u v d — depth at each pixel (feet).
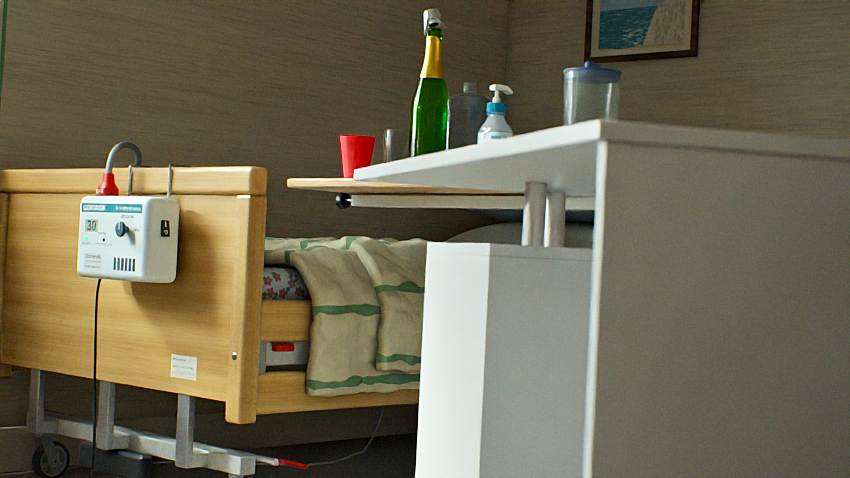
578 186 6.425
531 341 6.144
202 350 9.489
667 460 4.022
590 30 15.787
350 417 14.749
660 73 15.167
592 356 3.979
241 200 9.212
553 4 16.234
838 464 4.188
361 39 14.788
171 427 12.946
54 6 11.928
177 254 9.731
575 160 4.799
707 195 4.059
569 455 6.197
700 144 4.034
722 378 4.074
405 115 15.346
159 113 12.802
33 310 10.991
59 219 10.791
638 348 3.995
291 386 9.528
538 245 6.238
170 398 12.989
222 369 9.331
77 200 10.630
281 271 9.724
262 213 9.231
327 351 9.576
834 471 4.184
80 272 9.914
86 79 12.193
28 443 11.796
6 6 11.270
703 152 4.055
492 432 6.091
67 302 10.661
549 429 6.169
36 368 10.924
